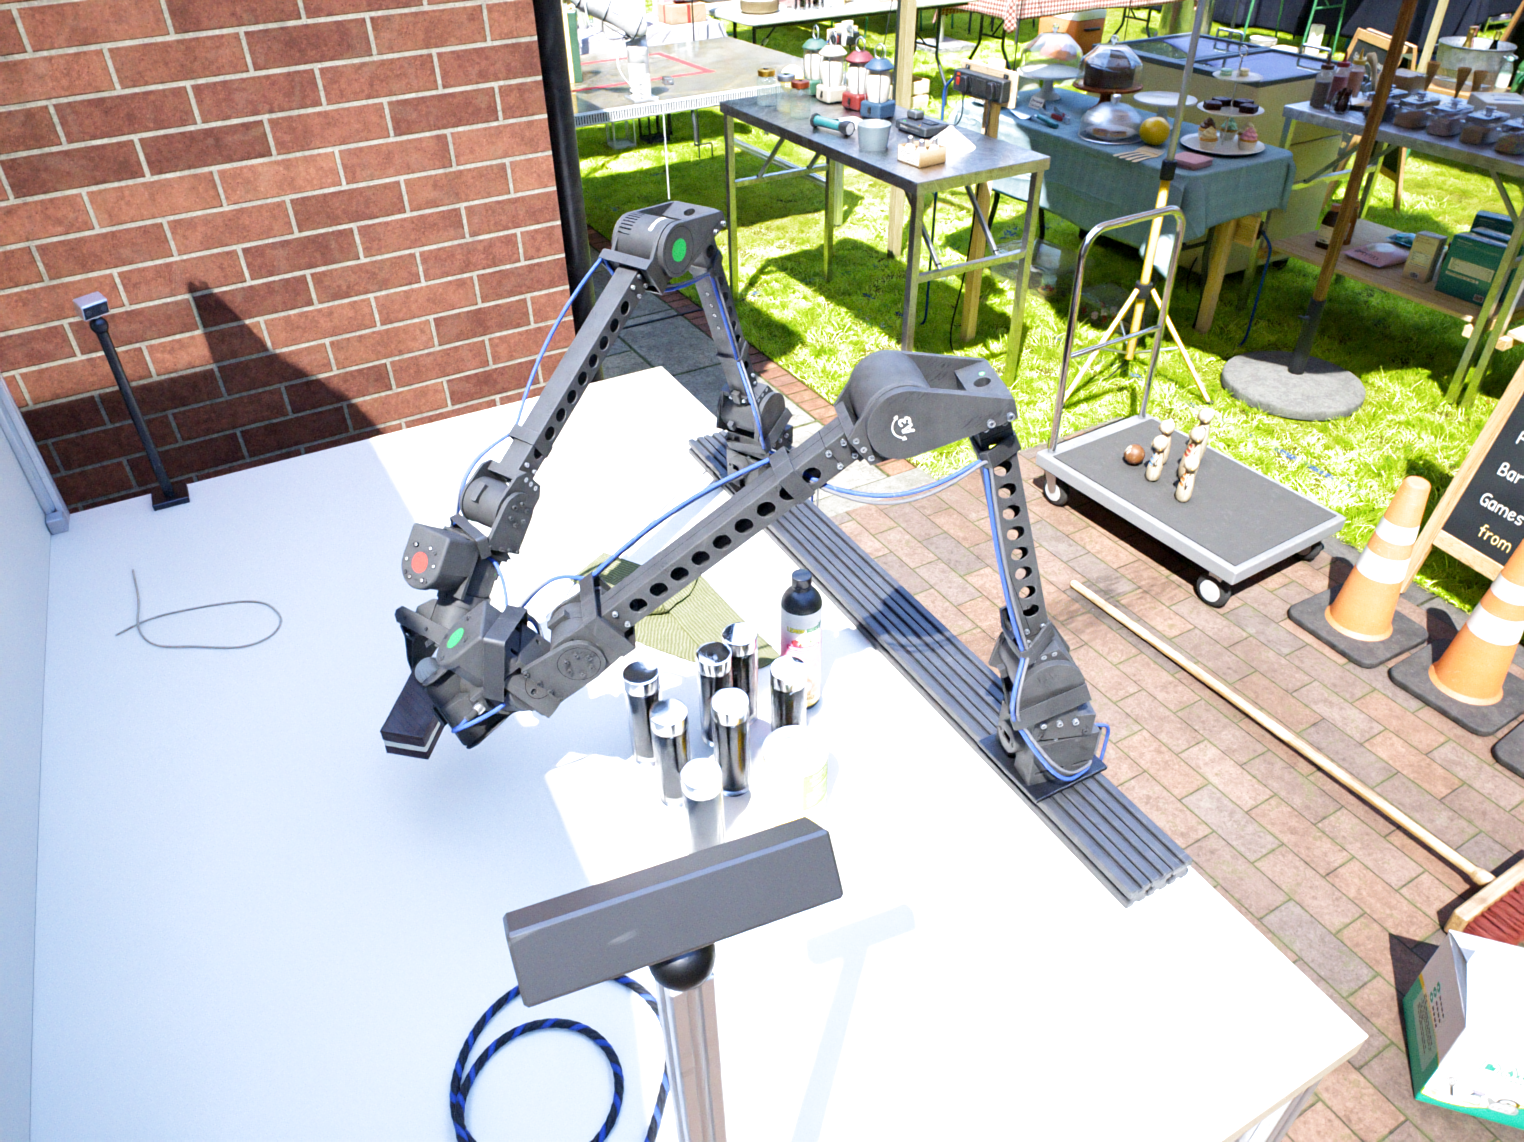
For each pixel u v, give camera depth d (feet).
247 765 4.302
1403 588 9.265
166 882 3.831
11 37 5.419
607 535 5.603
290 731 4.458
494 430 6.569
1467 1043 5.298
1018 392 12.490
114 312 6.367
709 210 4.437
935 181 10.359
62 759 4.344
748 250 16.707
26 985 3.434
